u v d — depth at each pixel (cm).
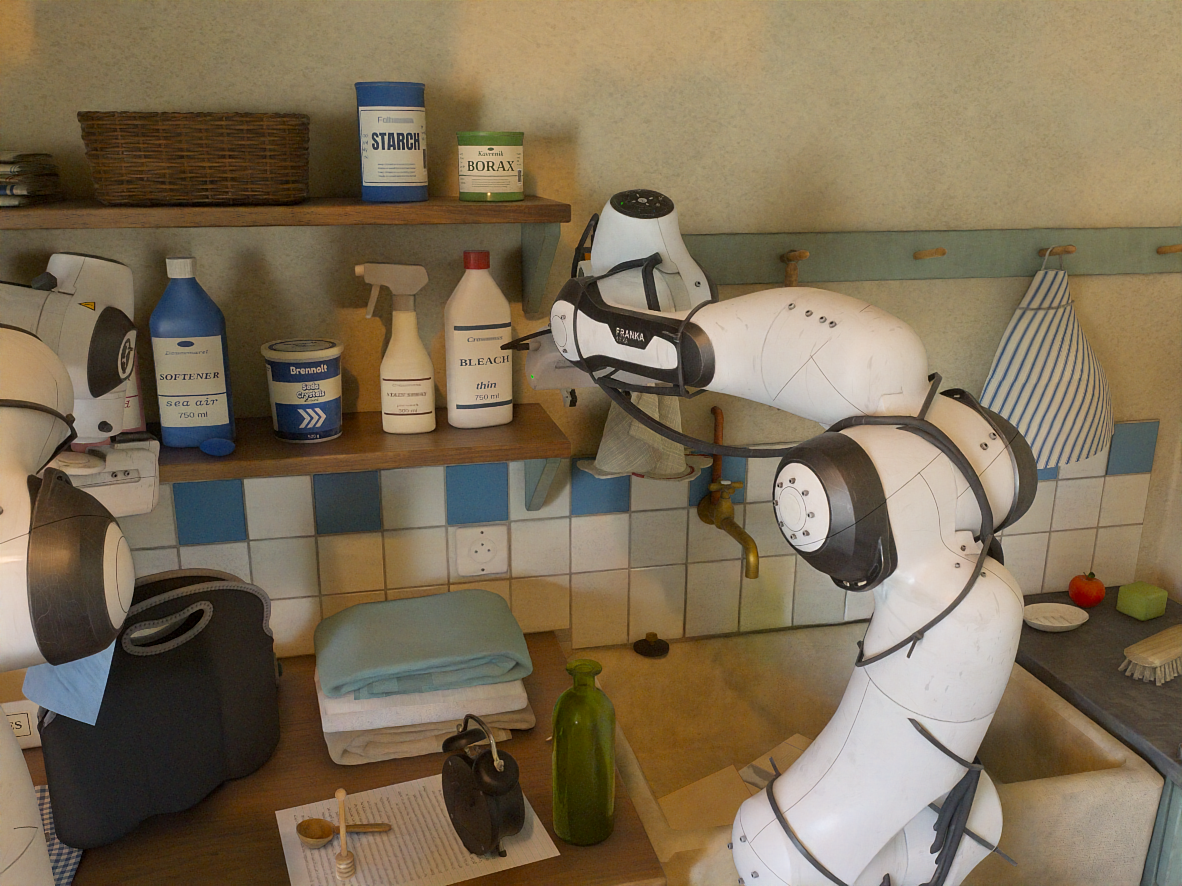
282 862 119.9
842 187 167.8
